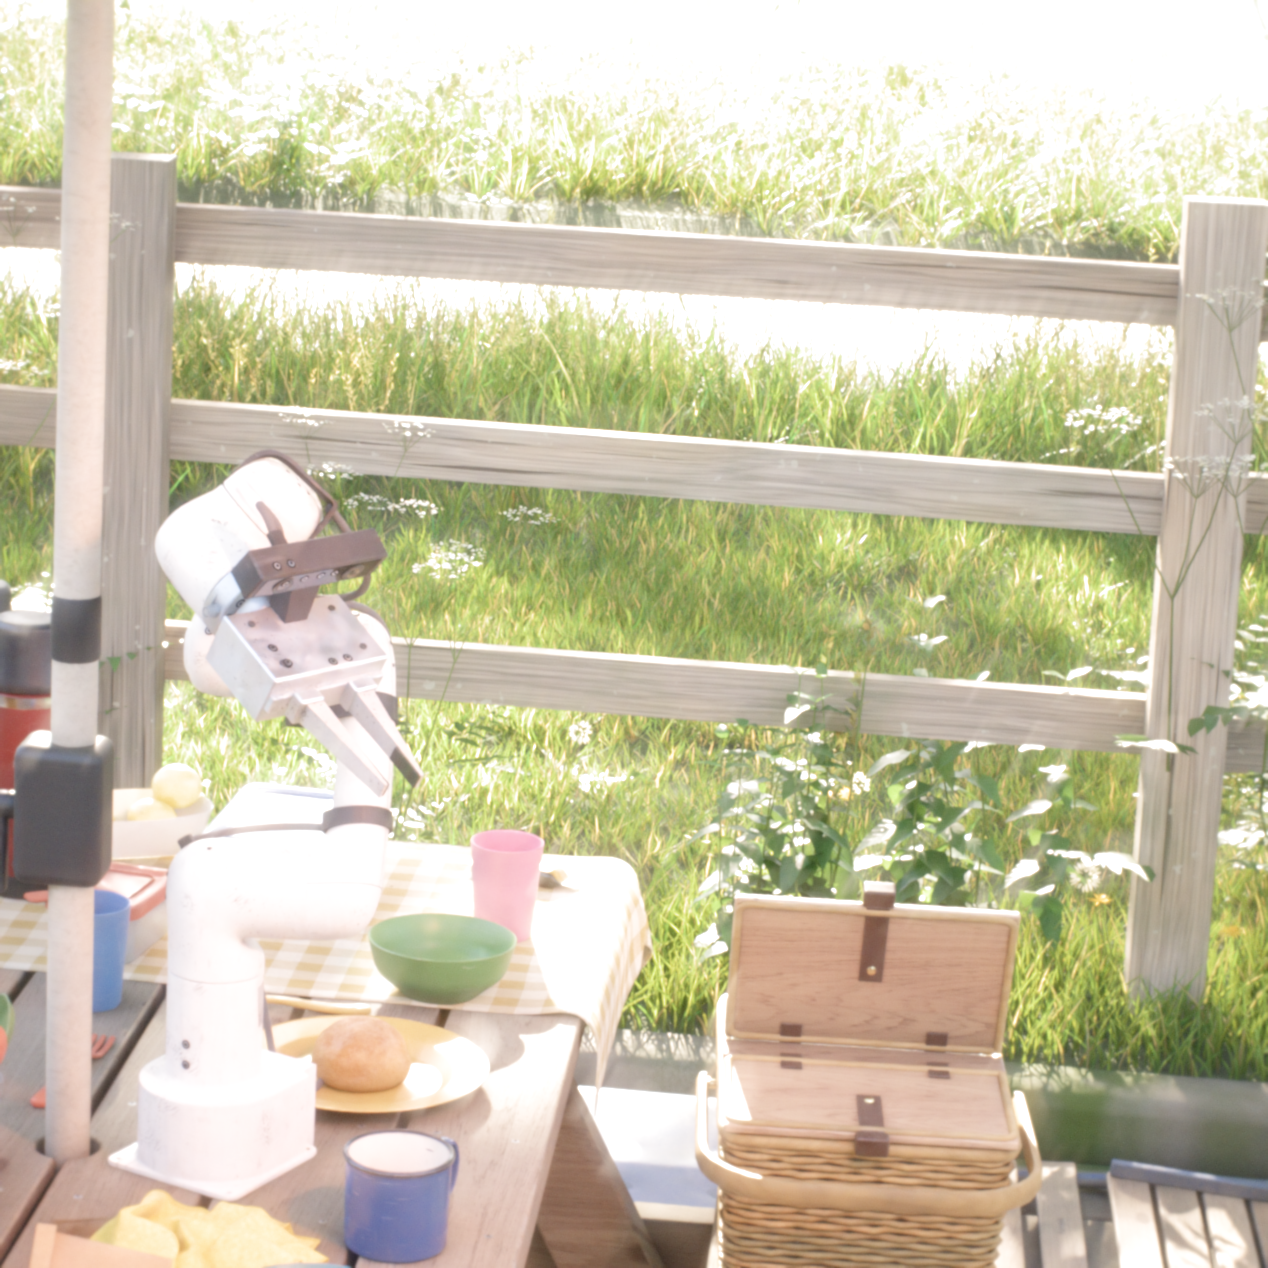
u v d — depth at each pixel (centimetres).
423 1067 301.8
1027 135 1564.6
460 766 506.1
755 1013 337.3
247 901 269.9
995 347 981.5
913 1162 319.3
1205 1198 463.4
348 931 272.1
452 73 1732.9
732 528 831.0
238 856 271.0
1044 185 1512.7
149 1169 275.5
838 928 331.1
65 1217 266.7
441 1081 298.6
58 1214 267.2
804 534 817.7
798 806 511.1
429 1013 316.2
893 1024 337.2
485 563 765.4
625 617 725.1
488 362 885.5
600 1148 350.4
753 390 904.2
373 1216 261.5
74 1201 269.8
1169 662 497.0
